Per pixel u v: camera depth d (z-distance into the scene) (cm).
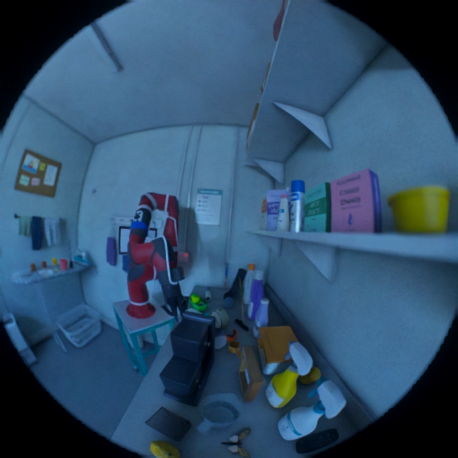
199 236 117.9
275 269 102.0
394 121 10.3
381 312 15.9
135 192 117.9
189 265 117.2
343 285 33.9
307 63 18.7
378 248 8.8
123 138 119.0
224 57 44.0
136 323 57.5
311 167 59.5
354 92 19.2
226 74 59.0
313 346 36.0
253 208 119.0
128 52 23.0
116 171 118.1
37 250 48.5
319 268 40.5
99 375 36.2
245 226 118.6
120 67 32.1
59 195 79.6
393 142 13.6
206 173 119.2
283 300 78.5
